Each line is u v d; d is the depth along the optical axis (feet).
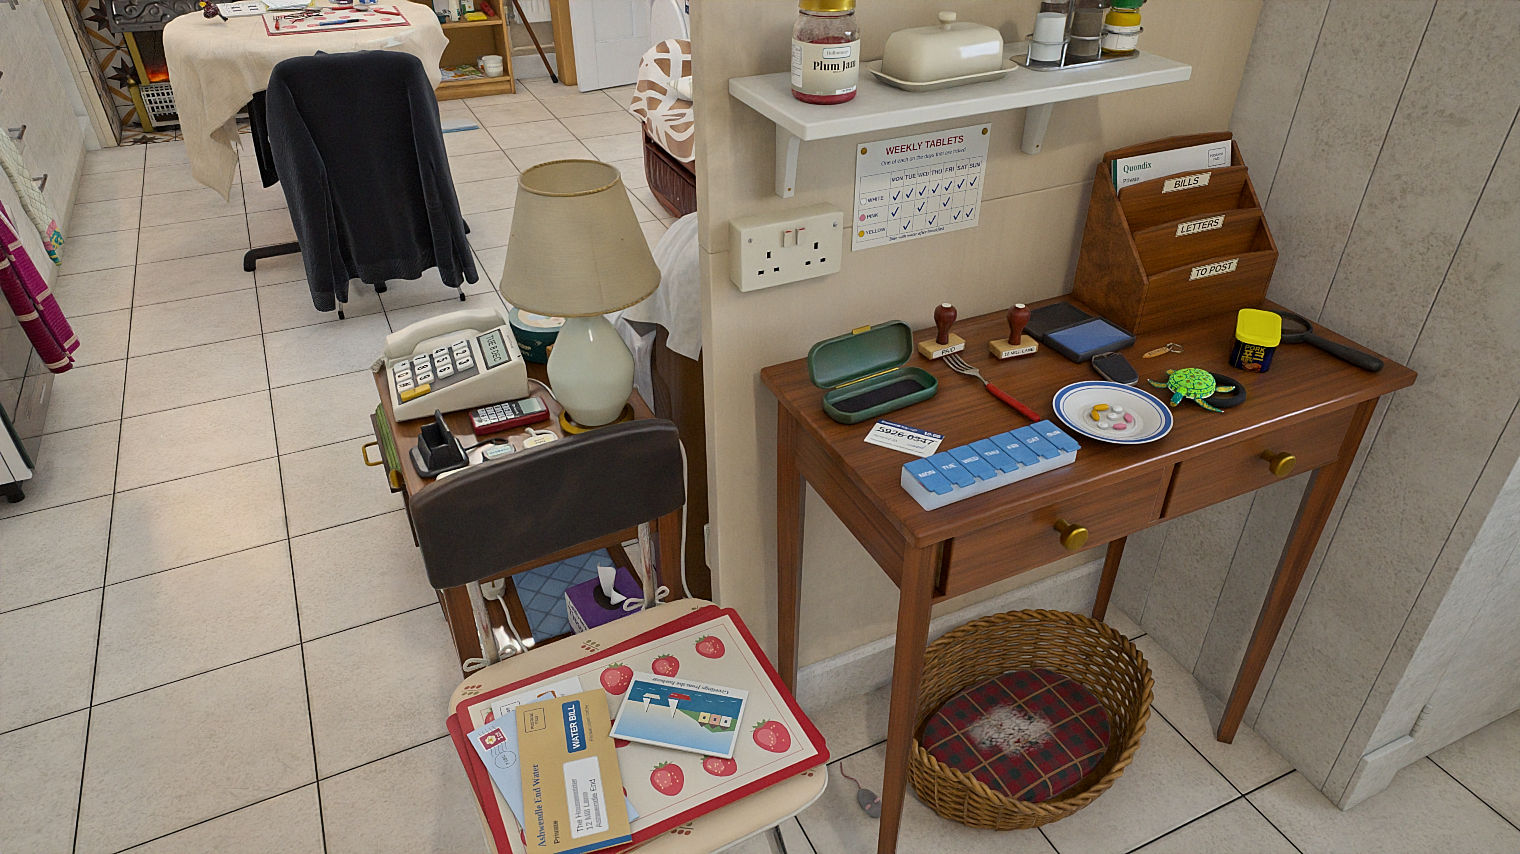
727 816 3.686
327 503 7.735
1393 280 4.517
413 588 6.946
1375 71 4.372
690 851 3.580
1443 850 5.339
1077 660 6.142
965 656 6.039
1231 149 4.936
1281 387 4.330
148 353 9.661
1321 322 4.887
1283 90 4.780
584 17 16.658
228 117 9.577
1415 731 5.415
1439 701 5.403
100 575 7.062
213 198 13.024
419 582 6.996
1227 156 4.924
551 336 5.530
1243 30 4.809
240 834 5.378
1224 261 4.708
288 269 11.256
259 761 5.761
